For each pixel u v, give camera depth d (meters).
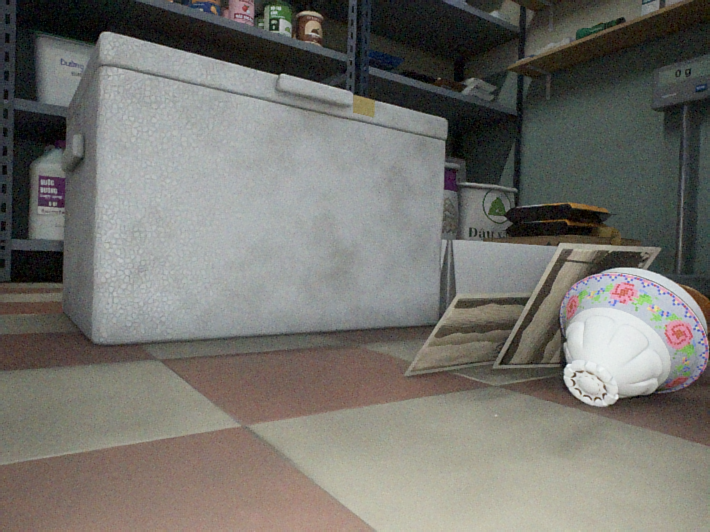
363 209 0.658
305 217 0.610
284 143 0.591
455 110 2.442
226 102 0.550
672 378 0.340
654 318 0.330
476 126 2.712
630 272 0.359
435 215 0.730
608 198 2.142
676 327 0.328
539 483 0.215
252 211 0.571
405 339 0.603
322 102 0.618
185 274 0.531
